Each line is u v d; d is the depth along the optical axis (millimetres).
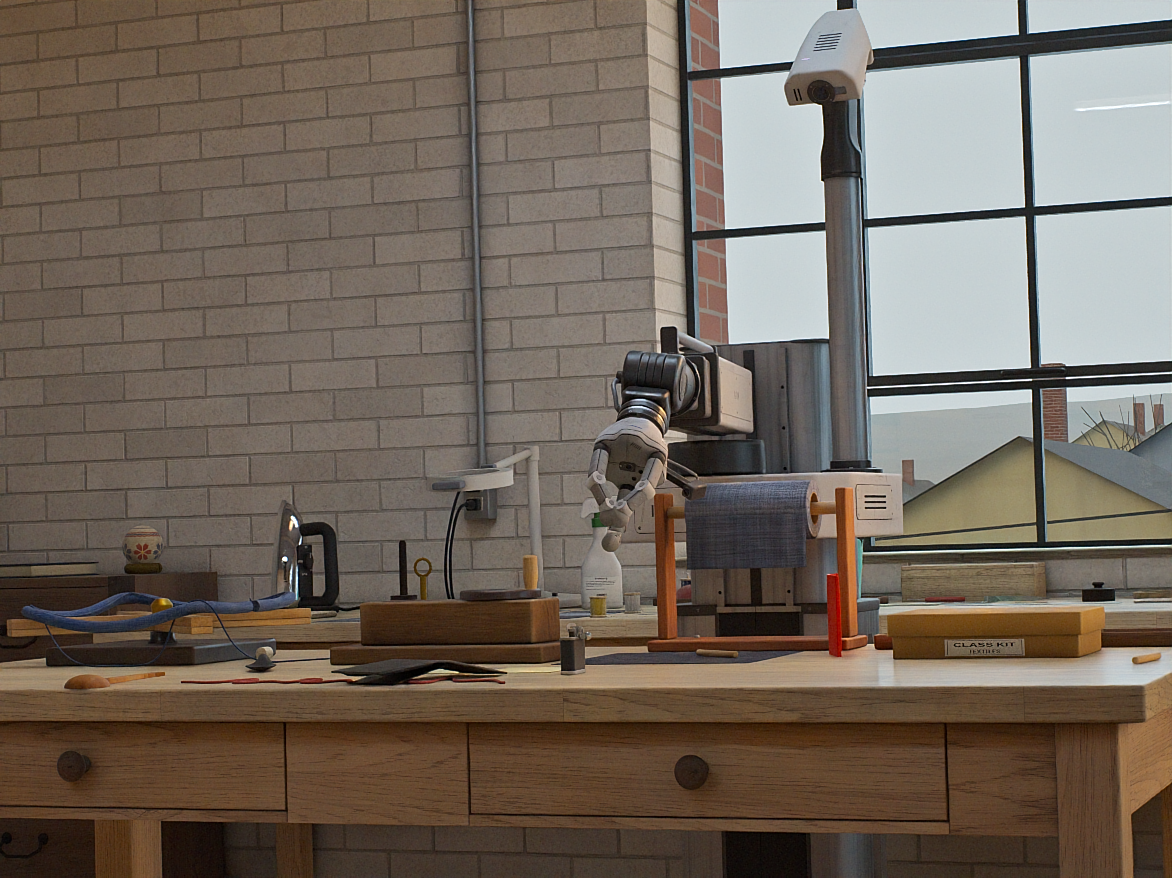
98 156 5616
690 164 5318
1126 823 2290
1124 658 2655
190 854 5302
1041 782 2304
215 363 5492
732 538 3062
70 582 5110
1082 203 5014
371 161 5365
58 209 5651
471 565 5254
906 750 2351
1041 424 5032
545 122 5220
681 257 5292
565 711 2435
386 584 5325
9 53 5711
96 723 2675
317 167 5413
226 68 5502
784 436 3598
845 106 3500
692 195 5323
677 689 2394
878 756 2361
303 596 5126
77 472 5614
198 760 2628
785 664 2729
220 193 5499
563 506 5181
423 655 2942
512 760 2498
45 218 5663
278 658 3202
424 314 5310
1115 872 2267
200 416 5502
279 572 5112
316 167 5414
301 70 5434
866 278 5171
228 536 5468
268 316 5447
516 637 2927
